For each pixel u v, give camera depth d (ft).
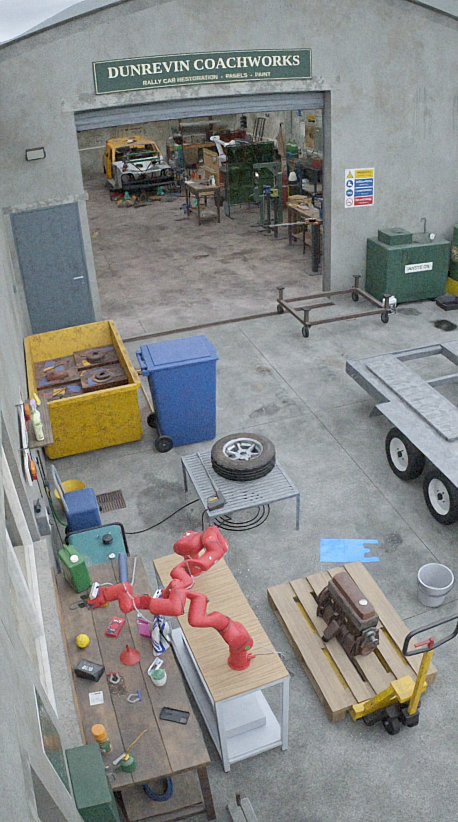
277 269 37.133
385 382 21.577
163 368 19.951
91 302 28.545
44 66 22.507
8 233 25.635
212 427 21.882
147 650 11.408
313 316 30.945
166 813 11.152
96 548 15.325
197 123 65.881
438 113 28.925
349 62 26.275
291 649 14.570
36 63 22.335
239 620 11.820
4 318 16.374
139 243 43.518
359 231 31.097
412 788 11.265
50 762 6.507
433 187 31.072
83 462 21.484
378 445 21.455
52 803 5.989
